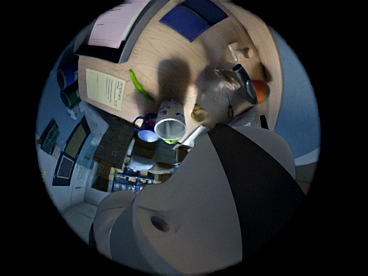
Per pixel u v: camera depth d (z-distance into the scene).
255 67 0.122
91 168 1.846
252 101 0.133
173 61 0.158
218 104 0.276
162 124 0.284
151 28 0.069
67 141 0.583
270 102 0.196
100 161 0.741
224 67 0.120
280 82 0.072
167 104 0.232
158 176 2.086
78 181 1.098
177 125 0.296
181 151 2.076
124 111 0.287
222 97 0.249
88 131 1.462
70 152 0.694
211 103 0.274
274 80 0.095
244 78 0.093
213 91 0.233
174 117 0.191
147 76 0.188
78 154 1.042
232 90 0.219
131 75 0.169
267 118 0.305
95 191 1.486
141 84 0.207
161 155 1.530
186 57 0.148
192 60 0.155
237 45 0.081
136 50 0.116
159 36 0.094
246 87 0.108
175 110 0.213
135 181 2.964
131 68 0.157
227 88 0.216
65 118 0.442
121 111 0.285
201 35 0.090
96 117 1.232
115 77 0.165
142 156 1.352
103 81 0.160
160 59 0.150
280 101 0.121
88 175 1.599
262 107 0.253
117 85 0.189
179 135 0.260
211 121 0.356
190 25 0.064
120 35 0.056
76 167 0.901
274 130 0.279
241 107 0.276
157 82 0.208
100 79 0.149
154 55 0.138
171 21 0.054
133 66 0.154
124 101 0.248
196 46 0.119
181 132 0.259
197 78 0.200
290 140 0.127
